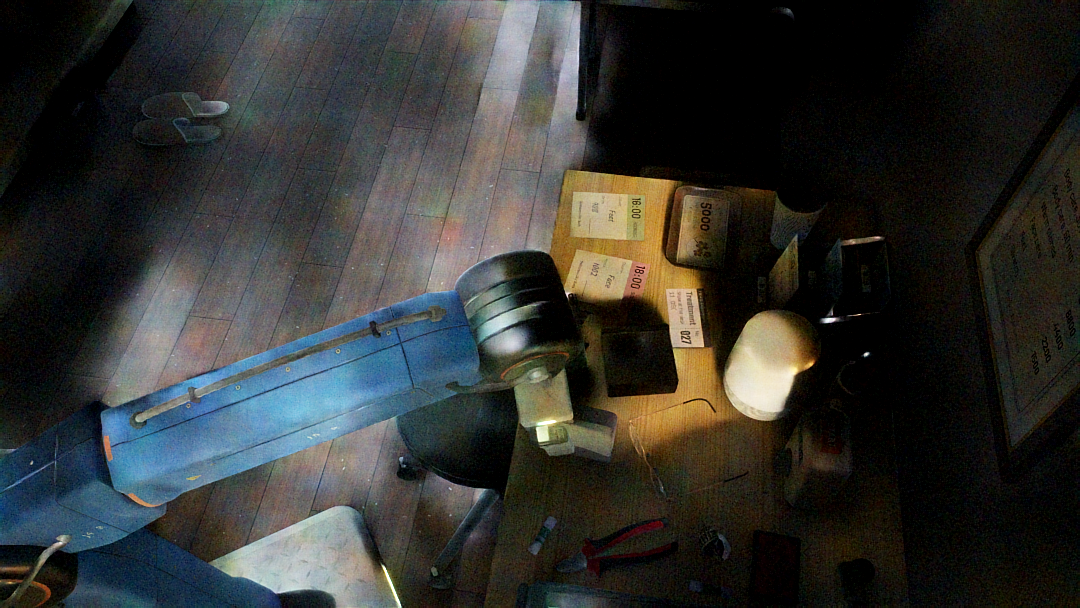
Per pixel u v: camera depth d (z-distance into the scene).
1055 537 0.765
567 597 0.978
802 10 2.040
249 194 2.524
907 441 1.169
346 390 0.645
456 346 0.648
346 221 2.464
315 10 3.006
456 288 0.676
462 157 2.604
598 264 1.389
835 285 1.227
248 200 2.511
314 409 0.645
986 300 0.941
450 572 1.860
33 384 2.168
